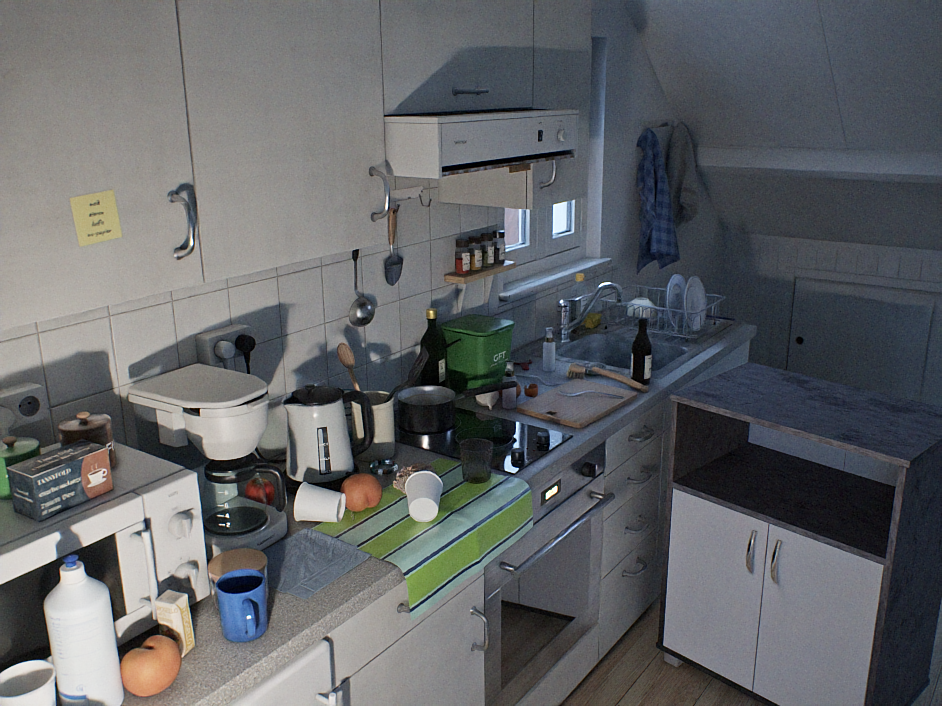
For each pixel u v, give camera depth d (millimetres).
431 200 2496
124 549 1436
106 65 1346
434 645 1905
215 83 1513
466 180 2521
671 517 2708
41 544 1314
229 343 1953
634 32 3459
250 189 1612
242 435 1684
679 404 2611
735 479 2688
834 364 4520
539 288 3098
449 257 2689
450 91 2043
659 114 3769
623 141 3534
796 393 2606
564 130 2219
